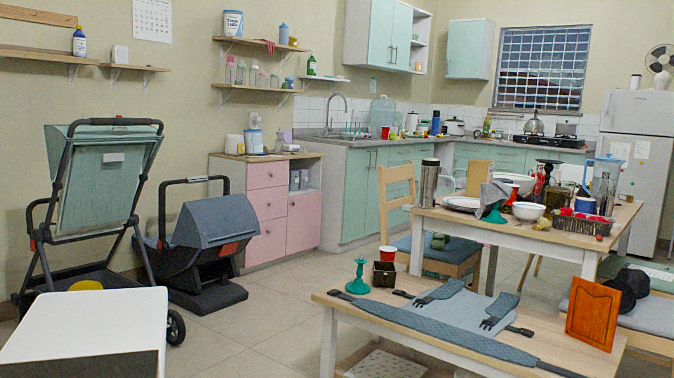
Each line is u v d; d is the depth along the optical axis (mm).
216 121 3317
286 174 3383
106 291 1674
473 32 5096
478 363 1527
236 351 2283
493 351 1486
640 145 4063
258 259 3286
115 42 2681
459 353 1515
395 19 4410
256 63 3528
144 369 941
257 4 3452
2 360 1222
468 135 5538
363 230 3981
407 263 2506
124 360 968
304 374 2126
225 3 3230
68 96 2526
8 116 2322
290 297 2940
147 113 2898
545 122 5049
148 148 2141
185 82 3075
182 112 3091
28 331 1371
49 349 1277
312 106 4097
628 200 2578
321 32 4050
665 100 3930
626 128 4111
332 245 3824
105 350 1286
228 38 3091
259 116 3630
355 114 4559
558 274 3663
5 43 2268
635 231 4150
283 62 3746
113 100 2721
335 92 4324
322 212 3844
